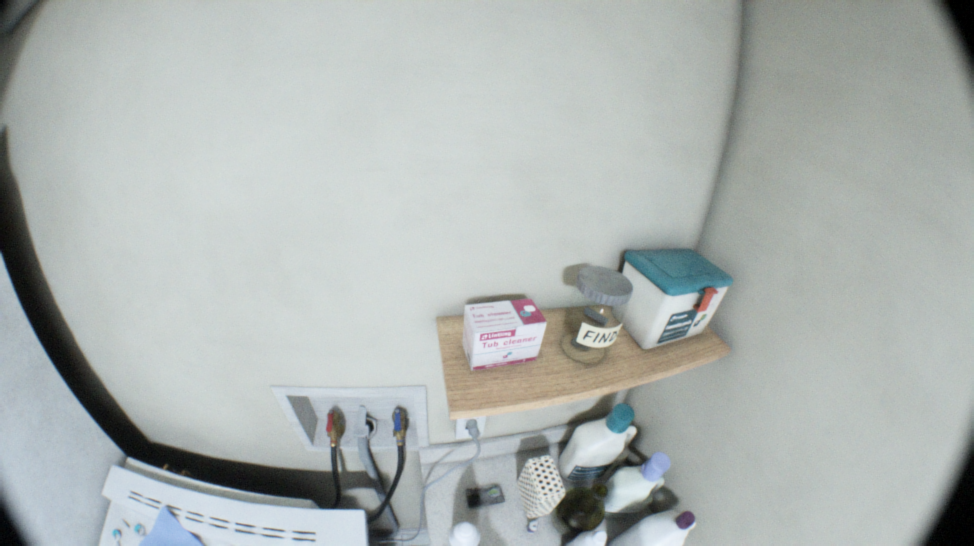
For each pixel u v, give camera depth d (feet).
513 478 2.414
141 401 1.679
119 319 1.304
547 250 1.693
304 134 1.180
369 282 1.577
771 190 1.288
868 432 0.506
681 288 1.358
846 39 0.539
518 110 1.315
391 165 1.328
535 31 1.152
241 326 1.545
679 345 1.605
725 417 1.532
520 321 1.371
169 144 1.006
